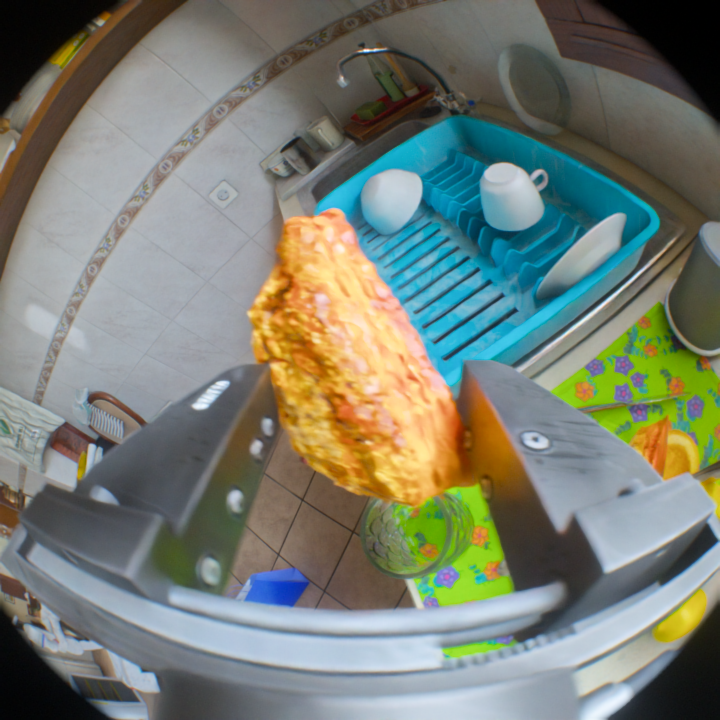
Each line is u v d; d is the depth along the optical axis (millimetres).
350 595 1159
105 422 1386
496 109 558
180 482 56
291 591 1220
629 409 242
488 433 81
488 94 553
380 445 89
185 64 568
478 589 252
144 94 586
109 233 885
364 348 94
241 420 79
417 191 469
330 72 745
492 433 78
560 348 311
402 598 1050
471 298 393
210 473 60
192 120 731
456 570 273
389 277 487
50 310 958
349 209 581
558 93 354
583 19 141
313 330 91
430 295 430
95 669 1764
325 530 1369
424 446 93
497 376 95
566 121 402
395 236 522
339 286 102
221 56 594
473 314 396
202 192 934
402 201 468
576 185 315
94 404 1317
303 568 1333
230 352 1515
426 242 477
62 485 1420
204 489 56
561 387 295
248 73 673
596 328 296
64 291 941
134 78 523
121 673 1134
